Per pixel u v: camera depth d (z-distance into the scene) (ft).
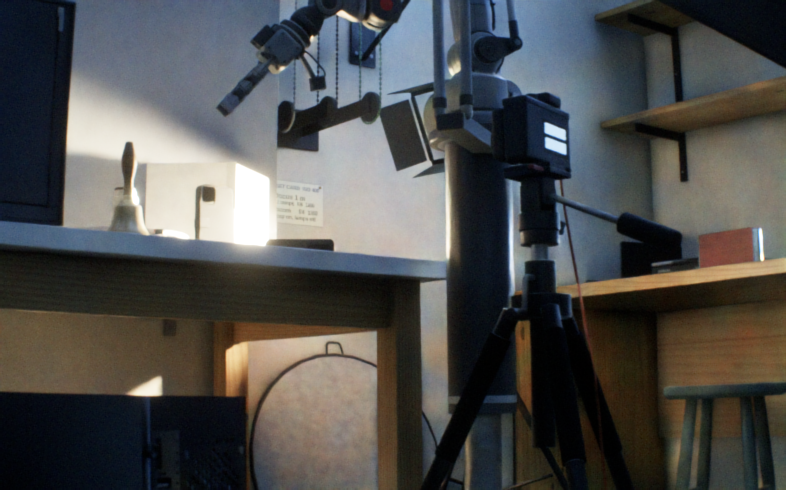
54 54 5.438
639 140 11.966
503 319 4.838
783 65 4.073
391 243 9.696
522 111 4.749
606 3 11.921
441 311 9.951
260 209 8.080
